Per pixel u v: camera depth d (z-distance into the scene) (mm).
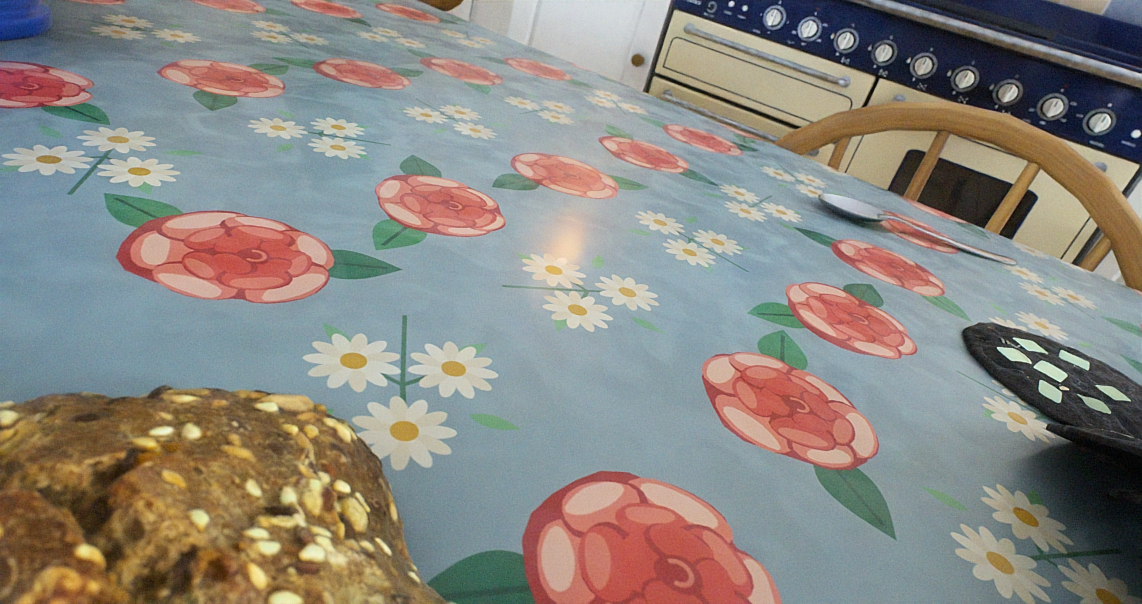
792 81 1667
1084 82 1386
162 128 280
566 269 264
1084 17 1795
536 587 138
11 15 317
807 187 461
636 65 1826
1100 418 259
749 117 1746
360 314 203
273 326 188
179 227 219
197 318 183
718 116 1739
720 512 170
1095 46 1763
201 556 82
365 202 269
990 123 559
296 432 119
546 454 172
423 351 195
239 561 84
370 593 97
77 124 263
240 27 442
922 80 1528
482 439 171
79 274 186
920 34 1503
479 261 251
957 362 281
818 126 621
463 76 482
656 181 388
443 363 193
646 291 265
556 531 151
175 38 387
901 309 316
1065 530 200
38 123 255
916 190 596
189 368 166
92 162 241
